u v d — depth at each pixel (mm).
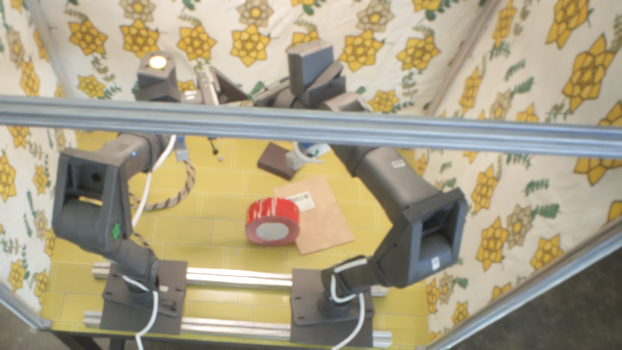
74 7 887
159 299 982
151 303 977
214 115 394
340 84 664
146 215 1106
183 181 1138
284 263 1060
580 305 1855
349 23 875
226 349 1807
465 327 811
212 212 1107
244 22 890
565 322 1831
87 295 1038
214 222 1098
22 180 903
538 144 389
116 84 1056
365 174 610
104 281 1049
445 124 385
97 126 403
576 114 598
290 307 1023
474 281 826
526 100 708
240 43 933
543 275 614
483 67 846
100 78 1043
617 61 537
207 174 1144
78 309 1026
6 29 807
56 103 396
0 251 838
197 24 901
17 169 880
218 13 876
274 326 976
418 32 882
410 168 582
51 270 1060
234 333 975
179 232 1090
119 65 1006
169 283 994
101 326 974
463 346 1802
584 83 587
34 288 989
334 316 959
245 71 996
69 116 394
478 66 865
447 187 961
